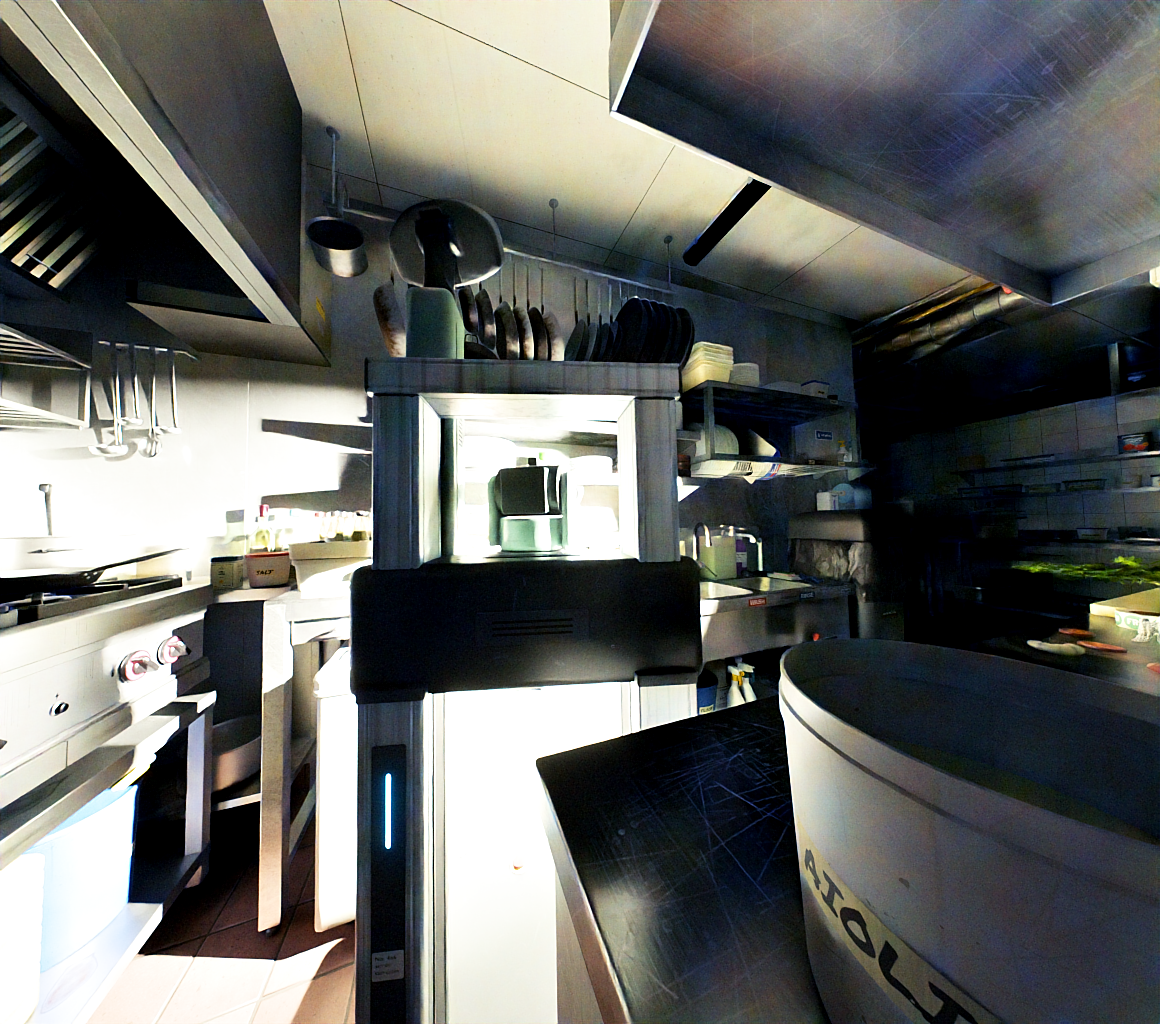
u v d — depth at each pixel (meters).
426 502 0.453
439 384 0.429
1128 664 0.449
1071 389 4.151
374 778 0.391
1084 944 0.078
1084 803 0.148
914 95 0.258
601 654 0.431
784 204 1.633
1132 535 2.756
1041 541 3.011
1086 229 0.383
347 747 0.885
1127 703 0.139
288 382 1.447
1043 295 0.454
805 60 0.237
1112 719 0.144
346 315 1.533
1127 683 0.400
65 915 0.761
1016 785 0.159
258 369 1.414
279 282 1.044
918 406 4.696
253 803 1.335
